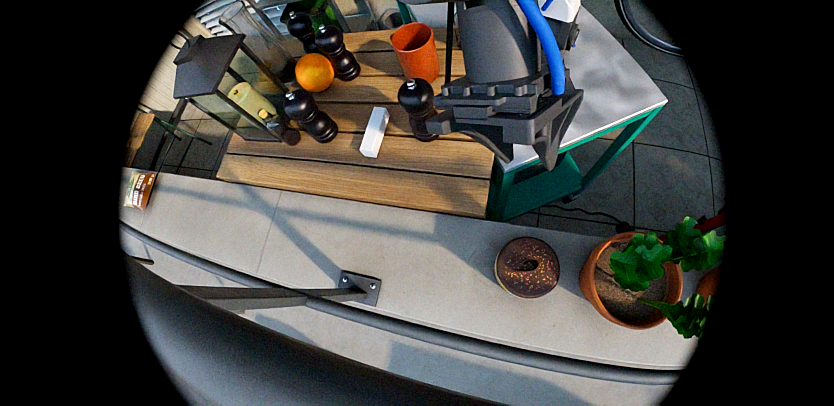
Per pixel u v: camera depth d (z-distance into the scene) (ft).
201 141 5.812
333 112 1.859
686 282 1.181
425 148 1.618
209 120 5.954
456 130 0.715
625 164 3.633
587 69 1.690
